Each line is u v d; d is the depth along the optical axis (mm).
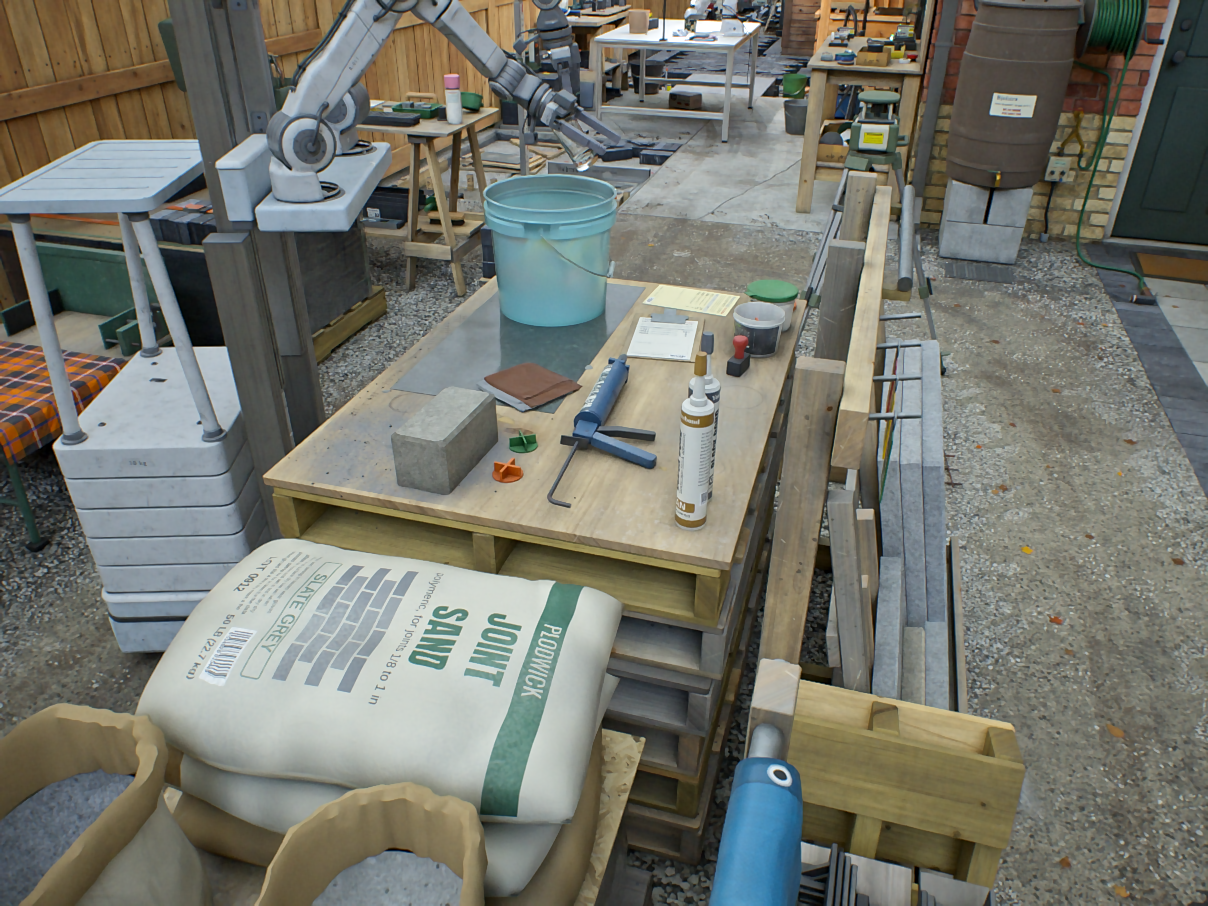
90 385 2635
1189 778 1974
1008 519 2815
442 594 1257
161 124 4123
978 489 2952
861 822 1350
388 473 1578
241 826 1213
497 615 1223
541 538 1460
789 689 798
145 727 1020
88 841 898
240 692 1108
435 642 1182
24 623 2360
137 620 2144
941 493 1748
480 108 4391
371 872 985
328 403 3423
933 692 1616
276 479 1560
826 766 1327
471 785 1029
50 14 3490
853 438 1170
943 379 3650
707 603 1431
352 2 1629
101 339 2886
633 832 1828
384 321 4096
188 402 2099
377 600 1248
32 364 2718
